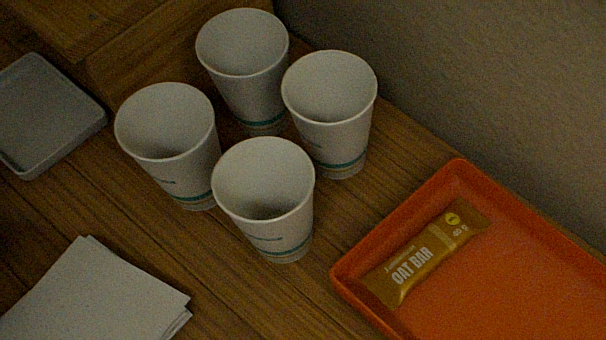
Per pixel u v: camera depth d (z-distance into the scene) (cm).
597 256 52.3
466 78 49.6
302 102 51.2
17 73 59.0
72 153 56.1
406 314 49.8
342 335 49.4
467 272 51.3
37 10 44.6
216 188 44.0
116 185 54.8
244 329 49.6
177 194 50.5
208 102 46.6
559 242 50.1
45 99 58.0
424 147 56.5
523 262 51.7
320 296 50.7
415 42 50.7
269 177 49.1
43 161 54.1
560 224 53.5
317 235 52.9
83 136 55.7
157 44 49.3
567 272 51.4
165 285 49.2
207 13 51.2
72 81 59.3
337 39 58.7
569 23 38.6
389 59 55.1
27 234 52.8
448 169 52.6
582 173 48.2
